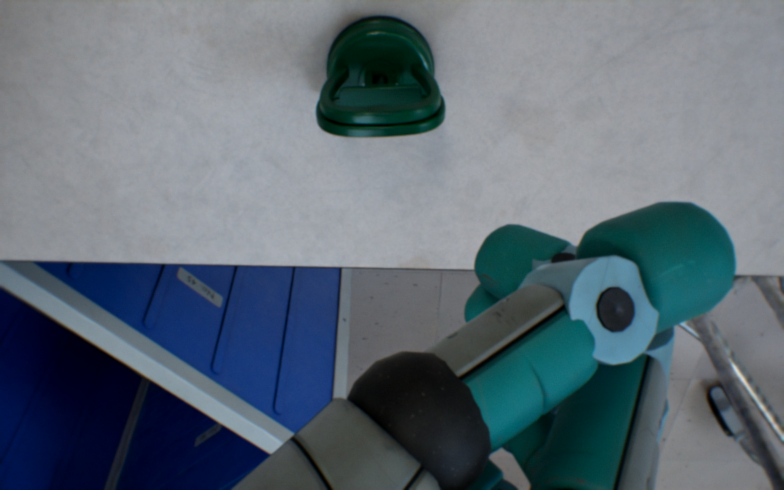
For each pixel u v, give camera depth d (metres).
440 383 0.120
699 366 1.681
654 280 0.135
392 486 0.111
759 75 0.379
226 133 0.399
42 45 0.367
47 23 0.361
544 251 0.190
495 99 0.387
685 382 1.713
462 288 1.535
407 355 0.127
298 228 0.437
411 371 0.122
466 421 0.119
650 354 0.155
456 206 0.428
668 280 0.136
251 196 0.423
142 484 1.137
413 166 0.412
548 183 0.419
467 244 0.445
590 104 0.389
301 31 0.364
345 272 1.078
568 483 0.127
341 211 0.430
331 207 0.428
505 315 0.132
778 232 0.441
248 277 0.890
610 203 0.427
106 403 1.297
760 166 0.413
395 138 0.401
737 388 1.047
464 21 0.362
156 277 0.764
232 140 0.401
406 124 0.323
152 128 0.396
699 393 1.737
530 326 0.129
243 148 0.404
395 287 1.532
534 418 0.129
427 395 0.118
